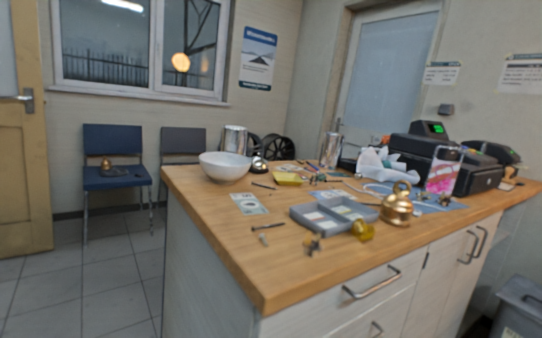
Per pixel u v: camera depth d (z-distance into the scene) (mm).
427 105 1838
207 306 573
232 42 2537
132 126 2182
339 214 588
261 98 2885
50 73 1863
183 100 2396
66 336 1216
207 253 564
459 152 995
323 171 1010
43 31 1785
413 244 570
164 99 2303
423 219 670
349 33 2510
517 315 1063
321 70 2649
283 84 2997
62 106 1950
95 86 2131
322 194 753
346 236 531
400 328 762
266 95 2910
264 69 2807
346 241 512
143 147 2342
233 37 2527
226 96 2675
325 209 619
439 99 1775
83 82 2081
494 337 1142
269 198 676
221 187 709
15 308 1322
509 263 1502
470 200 884
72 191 2131
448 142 955
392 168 979
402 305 720
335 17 2483
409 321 790
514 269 1485
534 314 1014
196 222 558
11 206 1597
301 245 477
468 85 1638
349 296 534
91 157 2141
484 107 1576
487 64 1558
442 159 933
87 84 2098
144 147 2347
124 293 1500
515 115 1463
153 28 2247
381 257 500
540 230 1395
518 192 1079
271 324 415
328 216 605
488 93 1558
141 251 1884
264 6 2617
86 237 1808
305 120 2862
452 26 1700
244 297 433
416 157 993
